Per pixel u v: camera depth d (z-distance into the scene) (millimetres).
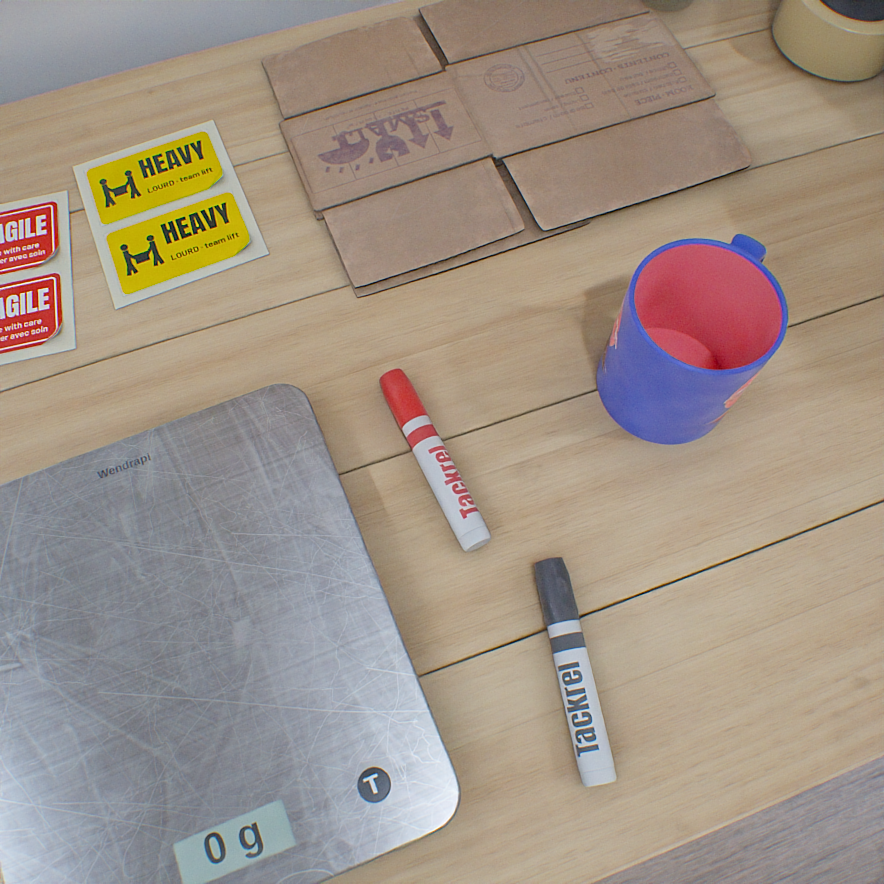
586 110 605
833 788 1121
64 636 435
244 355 534
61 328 541
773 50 650
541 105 607
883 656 456
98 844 394
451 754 436
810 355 535
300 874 389
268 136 610
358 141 595
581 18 646
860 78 628
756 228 577
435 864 414
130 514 463
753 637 461
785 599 470
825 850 1088
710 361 530
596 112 604
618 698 448
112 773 407
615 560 479
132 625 438
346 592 445
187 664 429
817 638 461
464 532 468
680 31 658
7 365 531
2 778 405
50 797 402
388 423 514
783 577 475
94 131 613
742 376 424
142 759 410
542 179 578
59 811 400
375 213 569
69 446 508
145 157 600
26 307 547
